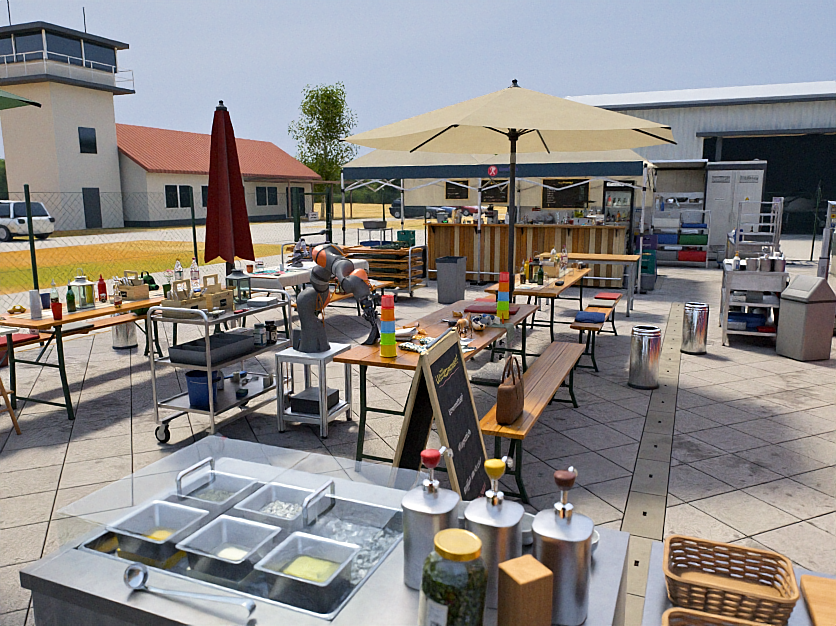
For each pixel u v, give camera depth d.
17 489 3.774
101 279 5.646
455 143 6.632
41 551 3.121
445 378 2.801
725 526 3.332
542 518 1.249
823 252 7.849
